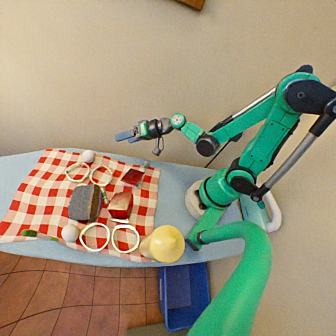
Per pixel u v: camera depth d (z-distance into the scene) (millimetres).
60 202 297
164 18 210
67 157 381
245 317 52
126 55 268
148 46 257
